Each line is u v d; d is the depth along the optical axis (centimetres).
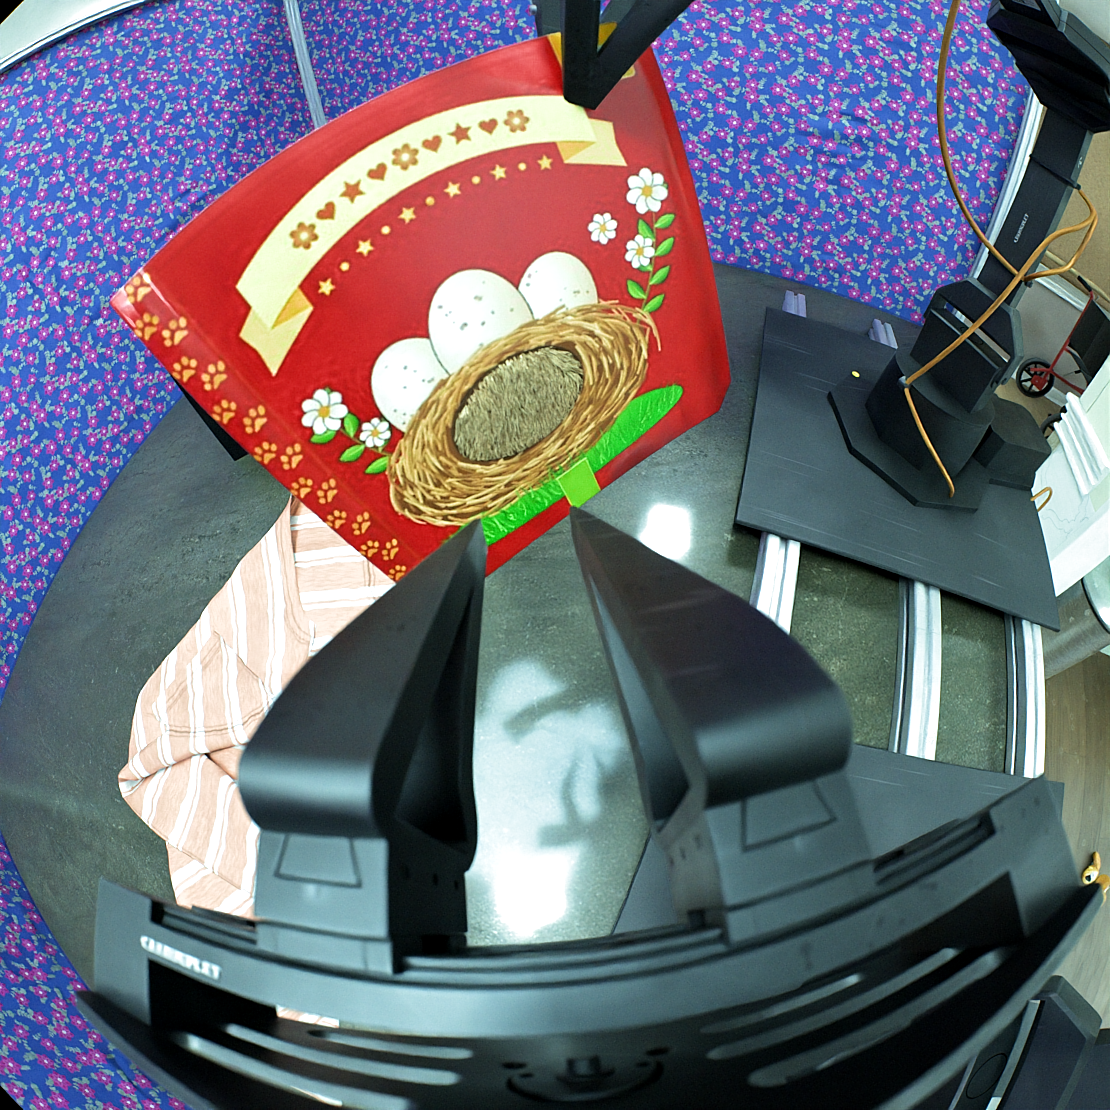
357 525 15.2
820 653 33.6
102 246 33.2
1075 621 74.0
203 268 7.8
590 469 19.8
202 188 44.5
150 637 36.9
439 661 7.3
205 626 36.1
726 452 44.7
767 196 54.1
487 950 5.6
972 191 35.8
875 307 61.5
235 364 9.9
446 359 13.5
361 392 12.6
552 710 32.9
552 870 27.0
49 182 18.0
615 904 25.5
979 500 35.1
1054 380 174.5
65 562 43.6
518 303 13.4
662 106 10.2
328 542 41.4
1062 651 79.9
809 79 34.7
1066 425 68.1
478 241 11.5
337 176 8.2
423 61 45.5
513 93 8.6
